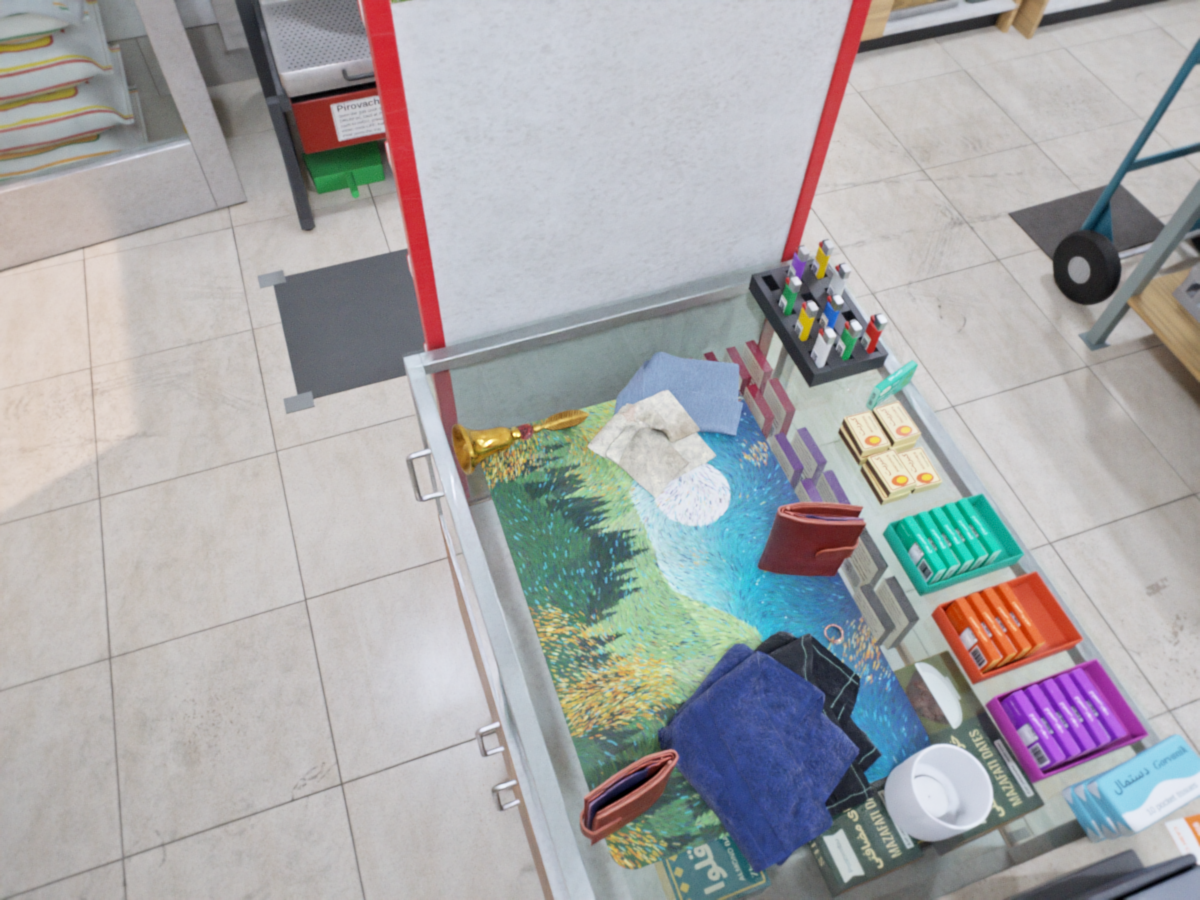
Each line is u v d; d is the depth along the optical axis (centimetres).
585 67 95.4
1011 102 297.9
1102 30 321.8
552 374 136.1
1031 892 74.9
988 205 269.9
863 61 309.4
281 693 185.1
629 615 99.1
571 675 95.2
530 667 137.3
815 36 102.2
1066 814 174.1
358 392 228.0
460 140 97.5
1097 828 85.7
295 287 247.2
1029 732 89.7
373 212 264.6
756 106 107.6
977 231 263.6
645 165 109.1
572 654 96.5
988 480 216.1
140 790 174.2
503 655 97.6
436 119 94.4
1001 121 292.4
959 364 235.8
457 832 170.8
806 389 230.5
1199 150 234.3
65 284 247.1
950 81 303.9
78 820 171.1
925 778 88.2
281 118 227.5
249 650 190.1
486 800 174.1
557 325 125.7
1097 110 296.2
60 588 197.3
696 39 97.3
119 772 176.0
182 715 182.3
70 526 205.8
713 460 110.5
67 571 199.6
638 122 103.6
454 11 85.7
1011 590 96.8
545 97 96.7
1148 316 220.6
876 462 107.5
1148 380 233.7
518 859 168.4
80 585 197.8
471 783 175.8
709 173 113.8
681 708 90.6
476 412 137.4
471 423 139.2
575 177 107.0
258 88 296.5
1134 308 223.8
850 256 257.2
